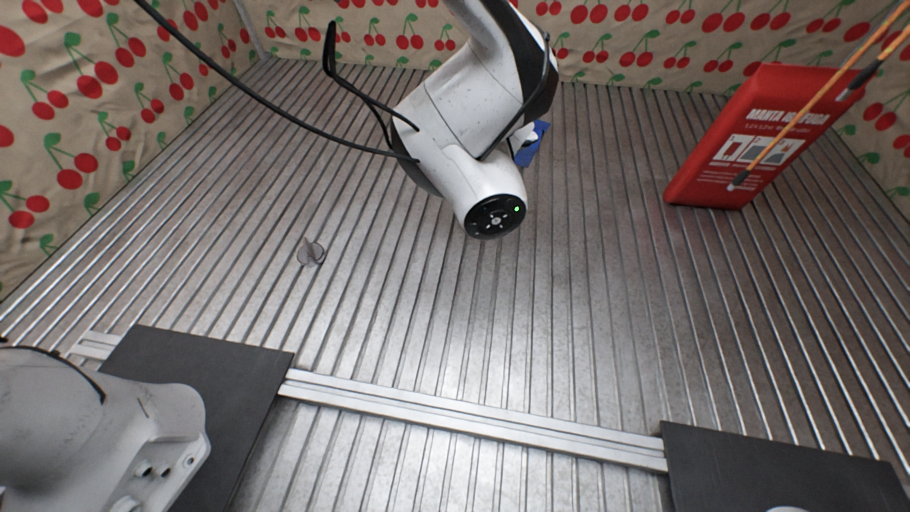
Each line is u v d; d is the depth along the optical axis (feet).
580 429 1.532
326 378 1.669
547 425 1.543
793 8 2.771
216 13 3.267
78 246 2.343
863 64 2.882
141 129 2.739
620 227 2.398
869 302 2.044
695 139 3.017
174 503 1.365
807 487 1.387
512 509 1.469
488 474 1.544
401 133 1.059
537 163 2.865
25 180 2.106
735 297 2.068
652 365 1.829
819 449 1.465
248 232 2.386
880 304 2.040
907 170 2.466
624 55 3.272
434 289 2.110
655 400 1.725
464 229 1.166
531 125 1.443
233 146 2.989
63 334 1.949
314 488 1.527
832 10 2.739
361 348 1.900
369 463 1.571
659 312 2.012
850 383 1.770
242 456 1.460
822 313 2.032
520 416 1.565
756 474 1.414
